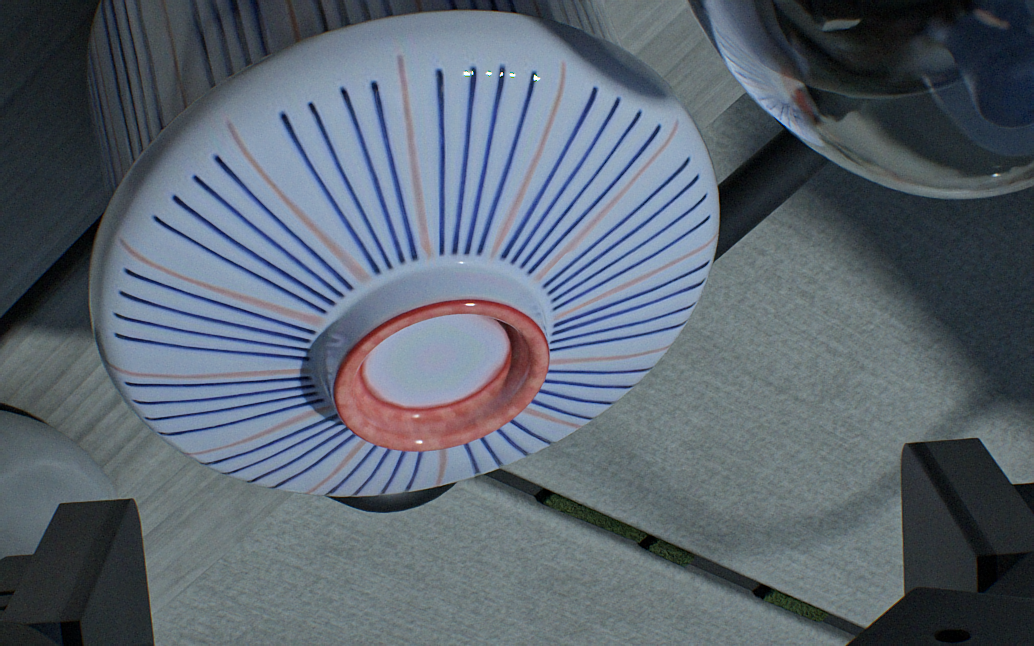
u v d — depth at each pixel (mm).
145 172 373
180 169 369
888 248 1416
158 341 388
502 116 371
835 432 1528
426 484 431
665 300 409
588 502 1518
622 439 1482
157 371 393
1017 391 1543
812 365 1475
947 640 169
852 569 1639
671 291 408
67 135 460
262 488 545
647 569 1583
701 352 1442
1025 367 1527
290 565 1493
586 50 376
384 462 417
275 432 405
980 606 173
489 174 375
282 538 1473
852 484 1571
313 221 373
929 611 173
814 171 538
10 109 452
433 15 369
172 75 389
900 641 168
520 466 1477
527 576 1557
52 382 506
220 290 380
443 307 377
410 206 374
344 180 370
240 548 1470
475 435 400
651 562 1581
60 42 444
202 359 390
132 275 380
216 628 1520
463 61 367
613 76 378
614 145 382
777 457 1531
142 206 374
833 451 1541
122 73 403
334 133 366
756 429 1506
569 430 430
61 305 491
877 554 1633
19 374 502
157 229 374
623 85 379
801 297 1429
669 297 409
